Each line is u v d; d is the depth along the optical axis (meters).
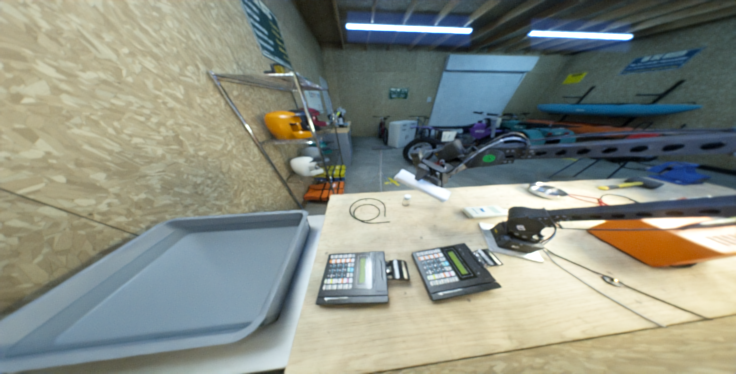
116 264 0.385
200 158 0.674
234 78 0.884
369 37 3.088
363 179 2.471
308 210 1.762
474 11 2.430
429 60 4.125
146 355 0.298
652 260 0.409
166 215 0.541
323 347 0.285
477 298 0.354
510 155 0.350
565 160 3.228
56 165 0.353
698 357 0.181
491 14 2.515
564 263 0.430
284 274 0.369
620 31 2.996
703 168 2.751
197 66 0.699
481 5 2.281
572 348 0.260
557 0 2.178
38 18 0.348
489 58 4.083
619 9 2.369
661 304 0.342
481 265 0.377
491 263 0.375
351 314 0.329
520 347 0.283
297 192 1.641
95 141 0.409
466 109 5.228
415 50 3.937
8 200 0.302
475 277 0.355
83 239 0.379
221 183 0.764
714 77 2.672
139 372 0.279
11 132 0.311
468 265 0.381
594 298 0.353
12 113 0.313
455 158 0.419
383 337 0.296
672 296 0.356
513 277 0.397
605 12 2.476
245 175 0.927
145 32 0.530
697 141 0.202
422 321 0.318
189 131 0.640
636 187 0.810
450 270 0.376
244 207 0.896
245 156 0.941
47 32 0.357
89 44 0.414
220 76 0.797
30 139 0.328
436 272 0.377
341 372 0.258
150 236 0.451
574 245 0.484
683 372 0.157
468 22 2.569
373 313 0.330
